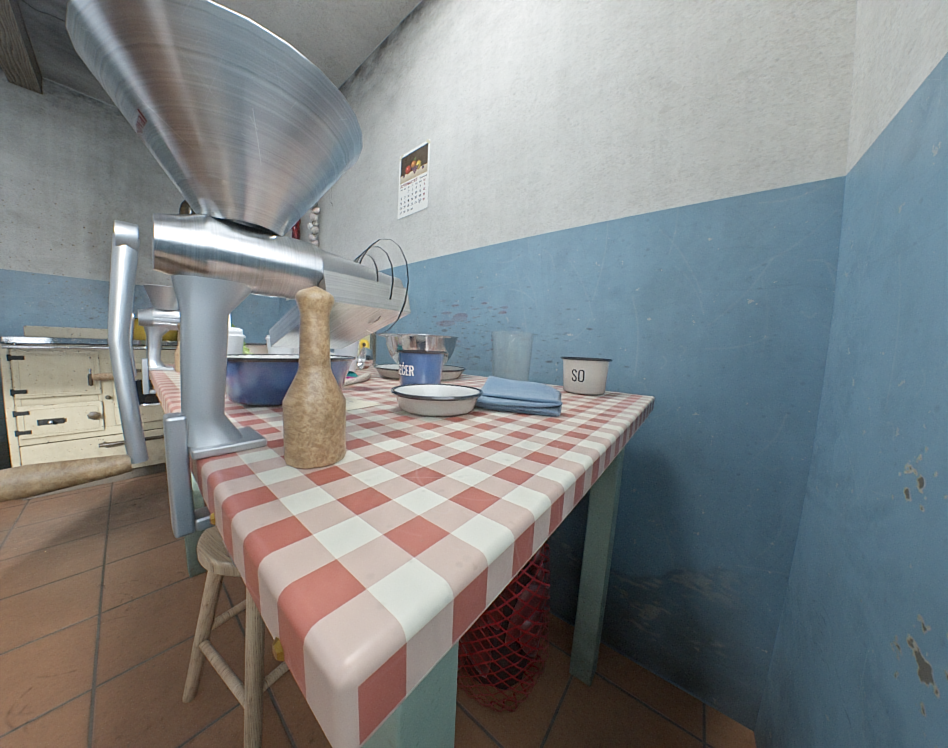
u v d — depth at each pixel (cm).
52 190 162.3
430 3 116.8
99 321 183.3
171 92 17.3
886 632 30.0
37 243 160.2
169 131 18.7
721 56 60.7
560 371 89.5
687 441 69.4
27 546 106.0
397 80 132.3
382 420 37.5
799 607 51.4
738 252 61.6
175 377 67.0
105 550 108.2
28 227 157.0
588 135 80.3
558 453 28.0
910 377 31.6
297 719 62.4
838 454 45.7
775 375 58.8
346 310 30.7
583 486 25.4
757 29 56.6
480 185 105.0
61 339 138.4
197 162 19.8
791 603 54.9
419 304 128.3
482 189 104.5
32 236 158.5
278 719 62.0
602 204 79.2
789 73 54.2
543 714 65.8
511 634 63.4
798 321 56.1
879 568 32.7
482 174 104.2
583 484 25.4
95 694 62.8
